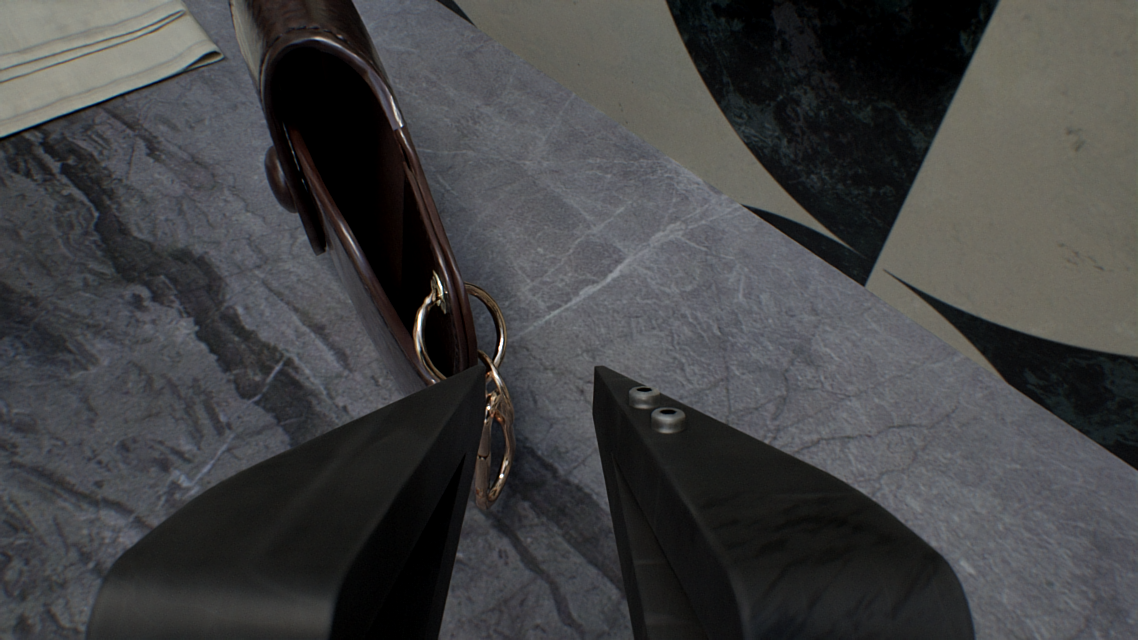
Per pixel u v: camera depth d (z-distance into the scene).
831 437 0.238
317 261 0.271
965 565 0.217
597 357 0.252
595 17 0.296
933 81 0.217
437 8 0.360
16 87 0.315
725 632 0.075
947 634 0.070
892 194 0.245
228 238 0.276
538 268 0.273
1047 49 0.192
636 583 0.115
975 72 0.207
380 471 0.094
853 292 0.271
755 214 0.291
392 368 0.207
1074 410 0.240
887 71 0.225
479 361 0.250
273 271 0.268
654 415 0.110
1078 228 0.210
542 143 0.310
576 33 0.308
